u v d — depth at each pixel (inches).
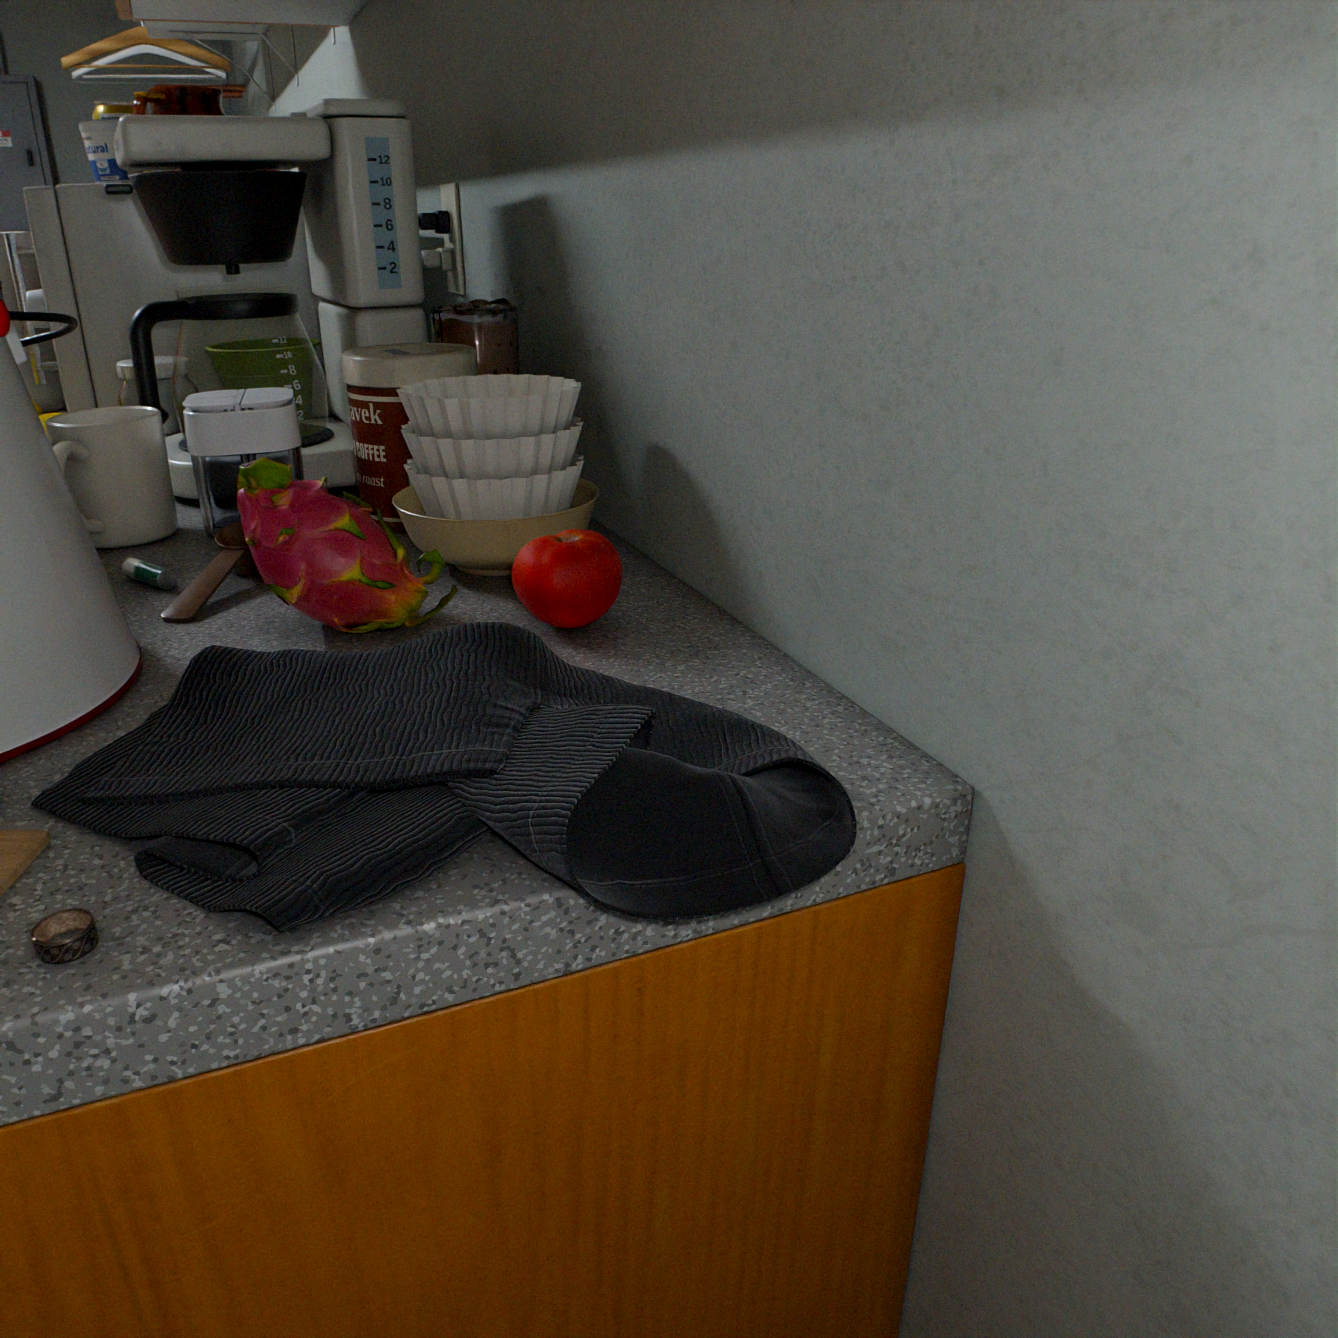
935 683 18.69
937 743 18.92
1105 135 13.27
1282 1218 13.40
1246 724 12.83
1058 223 14.27
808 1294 21.59
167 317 34.36
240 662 21.10
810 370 20.78
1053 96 13.93
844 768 18.51
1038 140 14.32
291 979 13.91
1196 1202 14.78
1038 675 16.18
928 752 19.23
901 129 16.96
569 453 27.95
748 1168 19.22
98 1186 13.87
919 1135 21.04
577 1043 16.38
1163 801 14.27
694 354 25.48
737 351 23.44
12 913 14.63
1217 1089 14.13
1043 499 15.46
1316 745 11.99
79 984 13.26
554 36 30.58
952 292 16.53
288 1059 14.35
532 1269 17.91
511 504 27.04
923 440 17.85
